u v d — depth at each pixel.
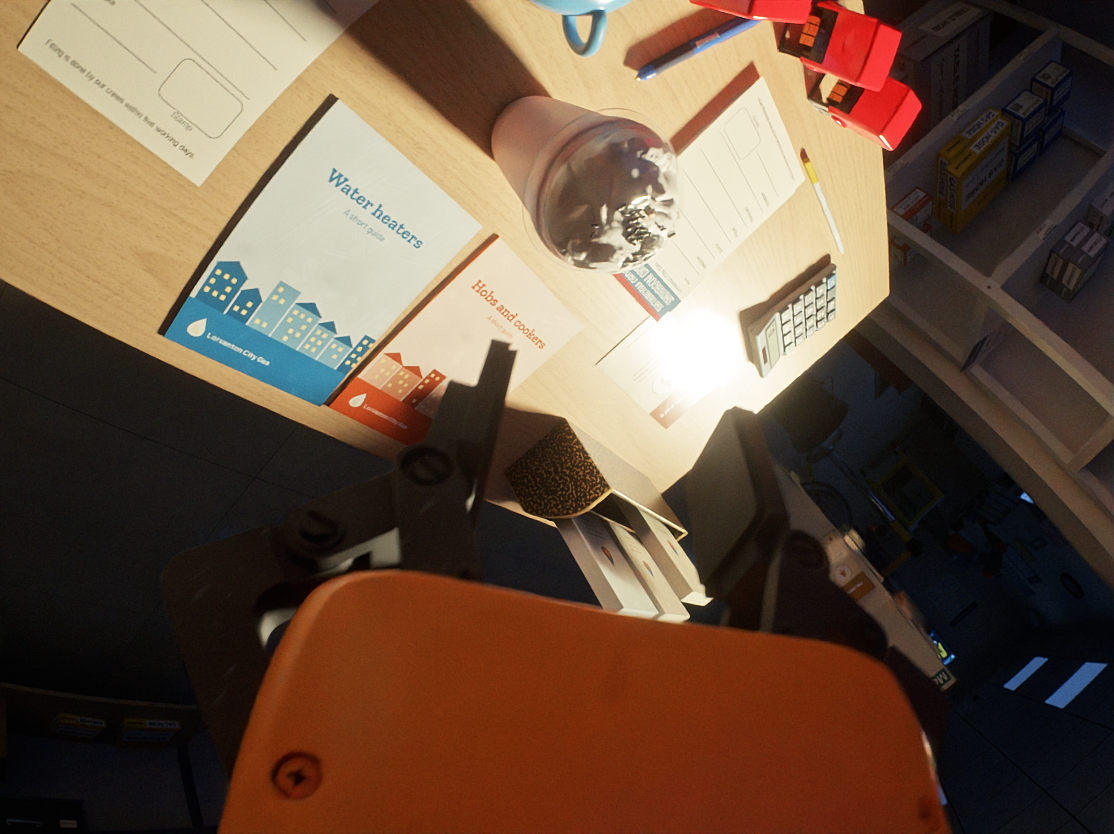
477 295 0.448
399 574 0.069
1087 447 0.849
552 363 0.557
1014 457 1.089
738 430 0.130
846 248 0.669
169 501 1.269
